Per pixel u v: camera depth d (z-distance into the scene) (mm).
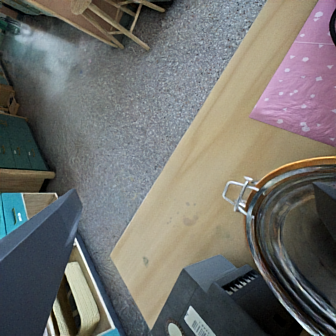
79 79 2311
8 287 58
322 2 179
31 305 62
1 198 1675
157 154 1282
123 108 1624
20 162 2209
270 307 141
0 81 4793
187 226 229
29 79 3901
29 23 4943
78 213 89
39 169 2234
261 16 216
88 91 2101
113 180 1539
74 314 1379
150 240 261
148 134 1372
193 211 228
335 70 165
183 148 253
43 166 2317
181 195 242
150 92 1438
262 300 144
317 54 176
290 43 192
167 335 161
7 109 4666
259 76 206
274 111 190
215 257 191
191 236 224
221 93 232
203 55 1182
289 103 183
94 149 1808
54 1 1477
